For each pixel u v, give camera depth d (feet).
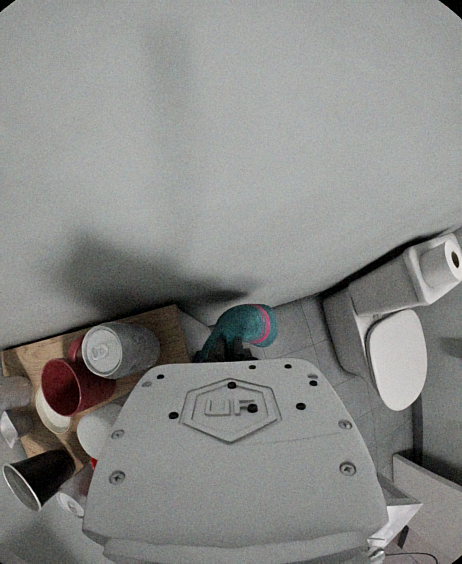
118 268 0.558
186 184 0.338
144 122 0.198
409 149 0.316
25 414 0.841
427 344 2.902
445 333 2.422
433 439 2.358
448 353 2.336
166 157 0.267
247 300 1.888
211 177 0.339
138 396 0.267
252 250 0.740
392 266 1.667
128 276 0.633
